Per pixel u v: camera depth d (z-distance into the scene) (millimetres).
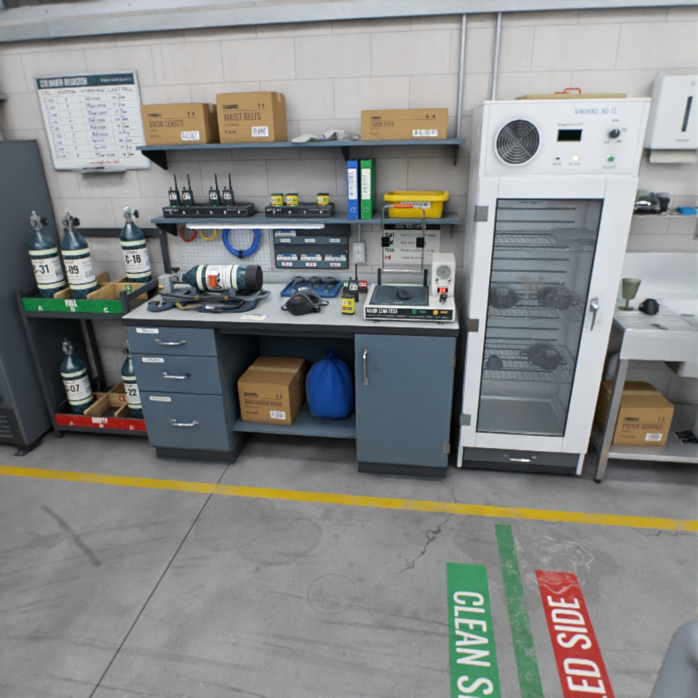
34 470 2931
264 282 3191
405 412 2611
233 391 2900
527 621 1968
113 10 2735
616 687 1721
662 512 2505
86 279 2872
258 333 2604
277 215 2825
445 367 2481
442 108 2428
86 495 2720
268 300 2854
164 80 2827
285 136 2764
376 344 2486
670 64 2457
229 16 2608
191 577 2202
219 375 2692
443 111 2432
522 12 2464
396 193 2848
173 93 2848
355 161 2596
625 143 2099
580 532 2398
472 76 2604
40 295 3137
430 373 2505
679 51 2431
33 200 3046
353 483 2774
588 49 2484
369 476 2828
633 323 2410
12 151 2870
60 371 3342
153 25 2676
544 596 2072
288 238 3056
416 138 2495
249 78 2761
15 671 1813
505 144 2167
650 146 2507
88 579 2198
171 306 2741
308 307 2614
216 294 2982
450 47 2568
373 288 2751
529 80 2574
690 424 2870
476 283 2389
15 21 2813
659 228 2758
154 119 2644
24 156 2959
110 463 2984
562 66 2529
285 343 3308
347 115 2764
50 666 1831
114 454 3068
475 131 2471
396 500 2638
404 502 2623
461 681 1757
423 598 2080
